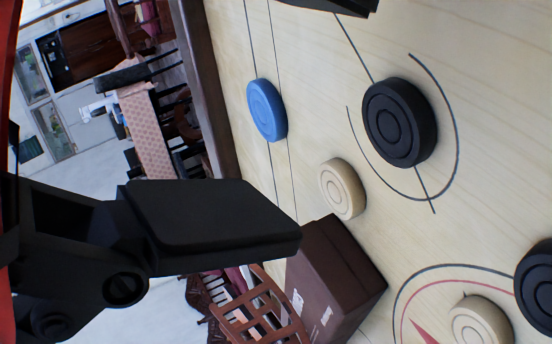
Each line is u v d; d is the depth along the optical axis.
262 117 0.231
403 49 0.109
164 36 1.836
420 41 0.101
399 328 0.187
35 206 0.074
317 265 0.188
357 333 0.252
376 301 0.195
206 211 0.089
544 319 0.080
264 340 0.248
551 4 0.057
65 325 0.071
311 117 0.189
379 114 0.124
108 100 3.576
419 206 0.135
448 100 0.101
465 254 0.119
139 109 3.229
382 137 0.127
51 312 0.069
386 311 0.195
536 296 0.082
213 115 0.329
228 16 0.234
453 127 0.104
